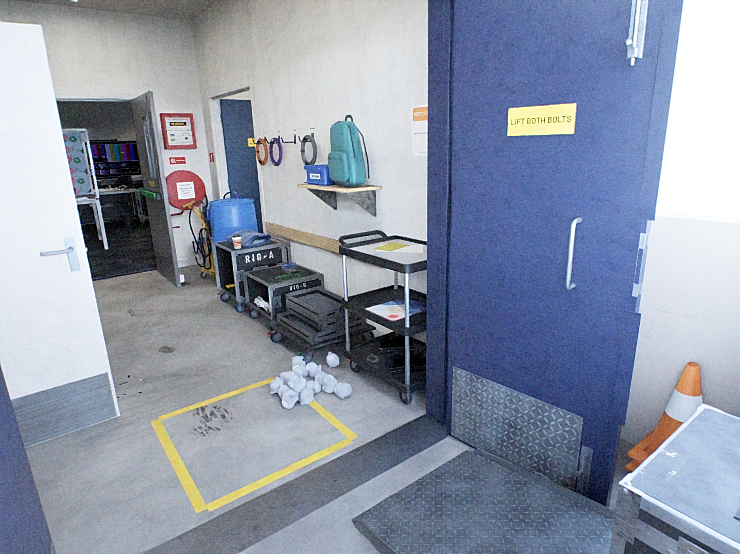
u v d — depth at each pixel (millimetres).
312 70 3574
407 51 2716
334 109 3436
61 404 2431
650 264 2039
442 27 1975
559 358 1814
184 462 2241
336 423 2522
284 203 4404
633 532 987
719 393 1911
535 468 2008
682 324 1979
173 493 2038
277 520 1867
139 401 2802
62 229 2280
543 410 1916
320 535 1796
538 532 1676
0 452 970
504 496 1893
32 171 2157
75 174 7541
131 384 3009
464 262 2060
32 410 2351
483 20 1747
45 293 2288
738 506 916
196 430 2496
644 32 1373
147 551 1740
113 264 6250
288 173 4221
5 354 2231
